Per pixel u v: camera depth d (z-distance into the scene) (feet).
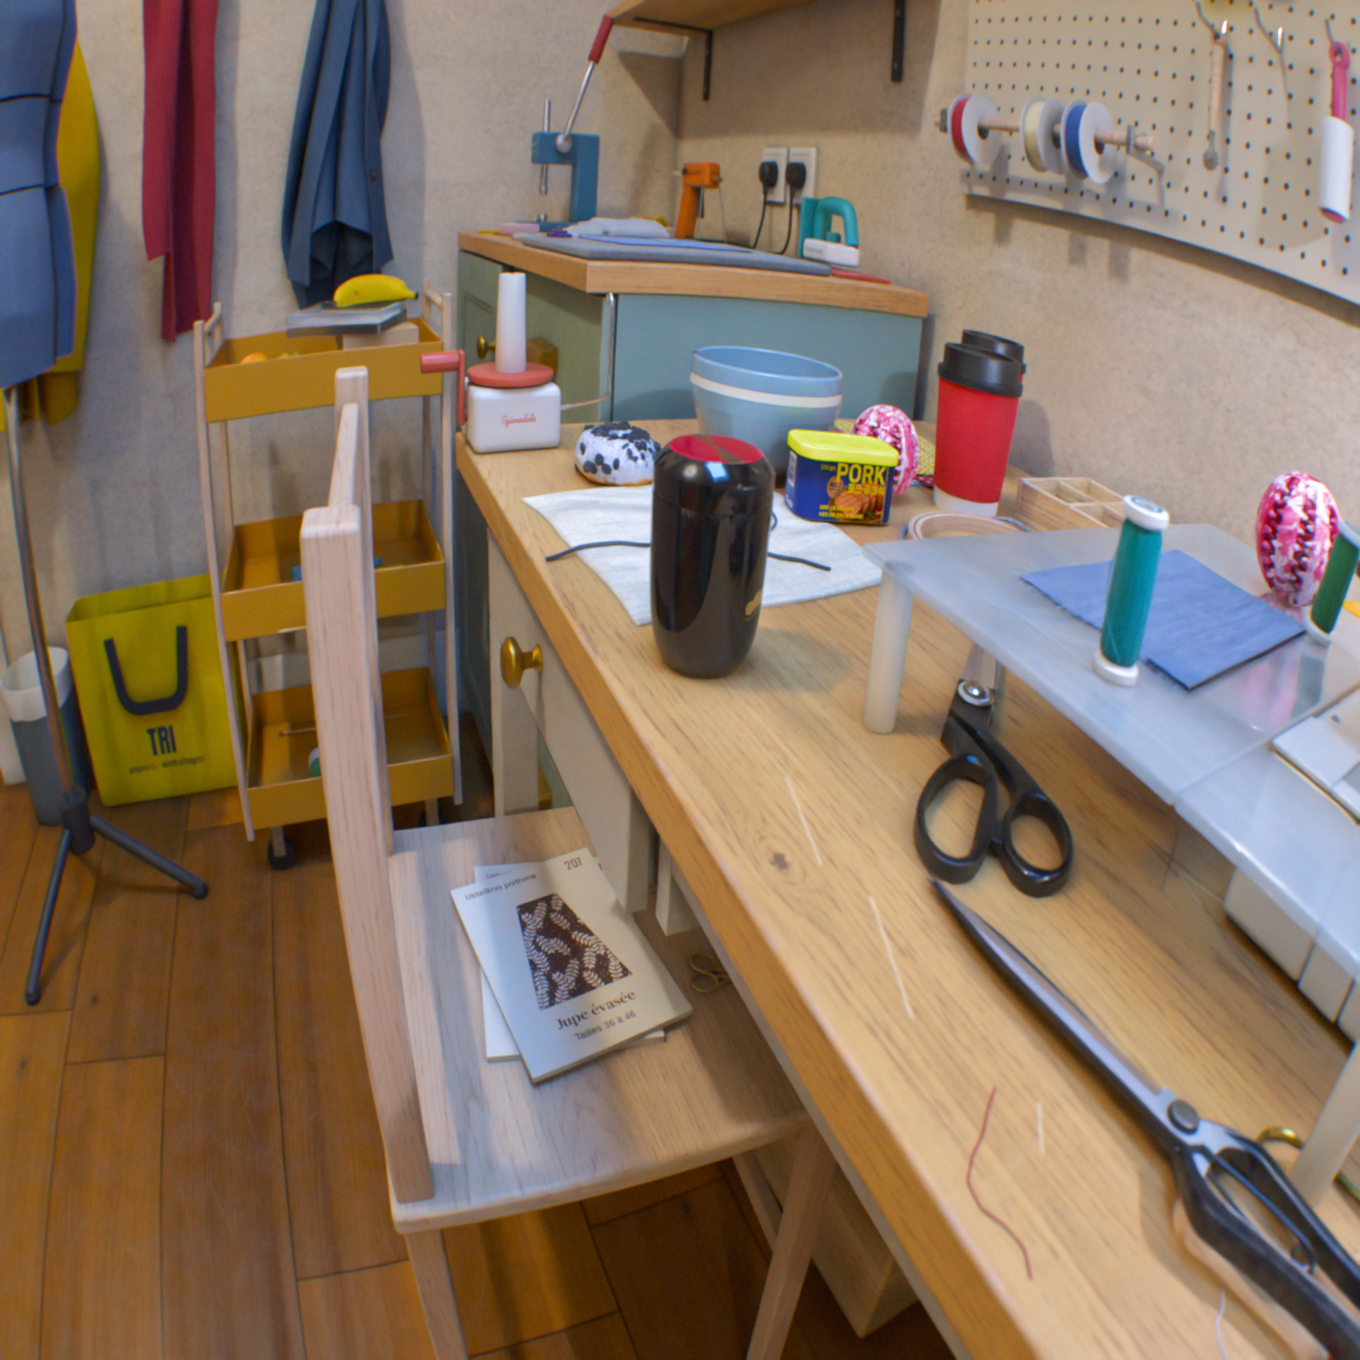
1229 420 2.184
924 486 2.670
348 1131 3.471
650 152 5.697
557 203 5.567
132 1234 2.719
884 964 0.953
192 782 5.282
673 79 5.553
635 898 1.697
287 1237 2.957
